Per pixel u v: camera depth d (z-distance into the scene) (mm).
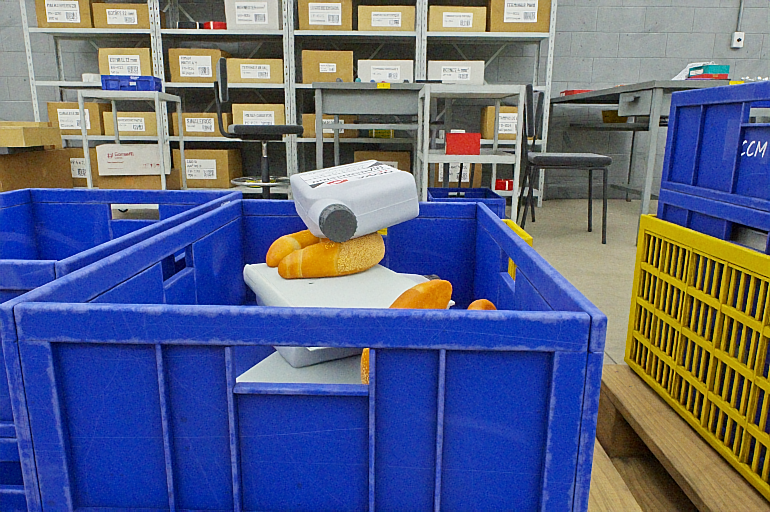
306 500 405
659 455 847
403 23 4191
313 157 4953
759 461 757
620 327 1777
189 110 4870
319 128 3204
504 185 4508
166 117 4316
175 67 4285
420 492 401
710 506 716
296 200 809
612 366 1134
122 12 4187
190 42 4742
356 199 644
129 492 407
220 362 382
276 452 397
